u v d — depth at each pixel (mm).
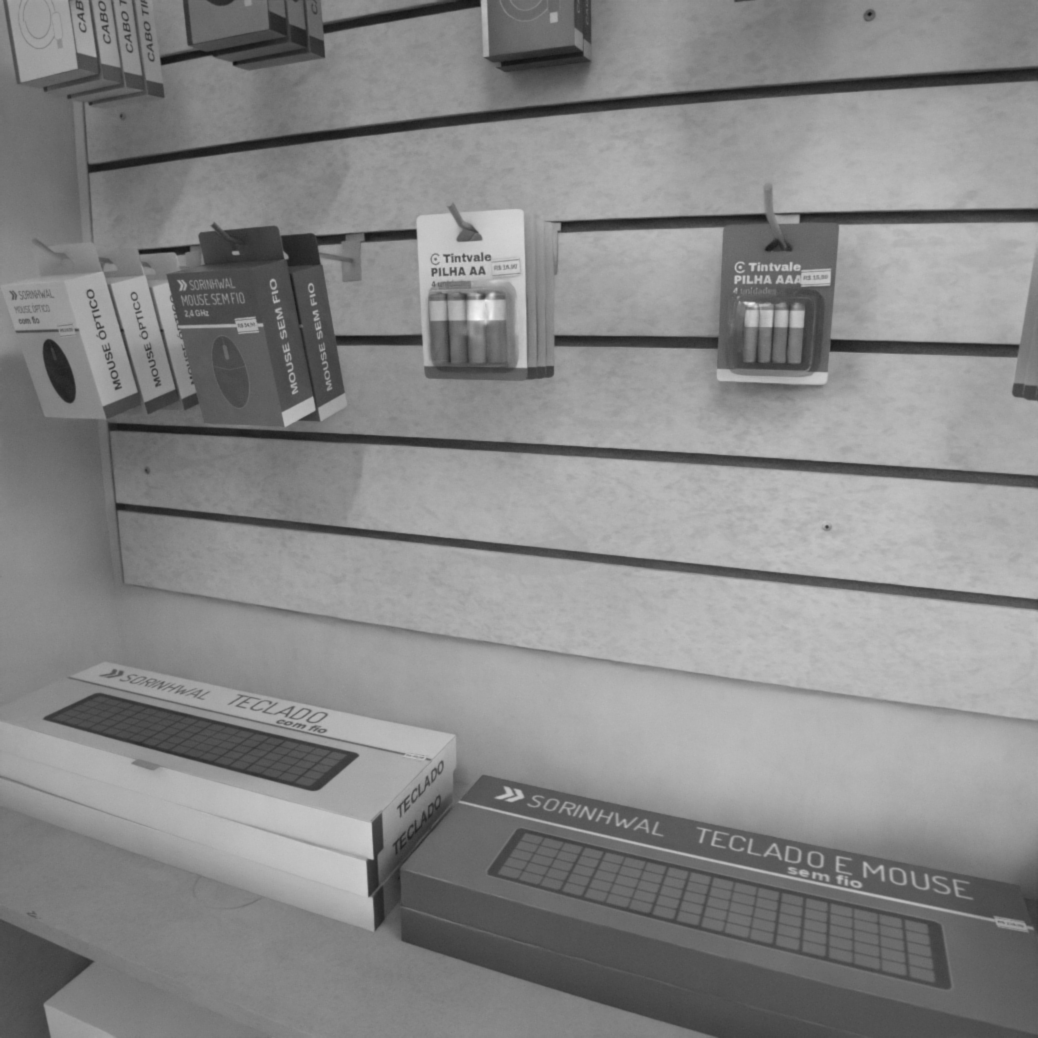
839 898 573
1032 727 644
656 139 640
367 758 705
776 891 582
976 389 593
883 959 511
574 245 684
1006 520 604
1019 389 515
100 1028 759
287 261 662
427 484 788
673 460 706
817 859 621
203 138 799
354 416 802
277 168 775
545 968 575
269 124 768
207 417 656
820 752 717
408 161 723
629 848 637
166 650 1002
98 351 684
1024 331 501
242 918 644
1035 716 625
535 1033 536
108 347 694
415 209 730
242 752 709
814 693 708
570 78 654
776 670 698
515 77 670
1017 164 551
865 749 701
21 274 844
